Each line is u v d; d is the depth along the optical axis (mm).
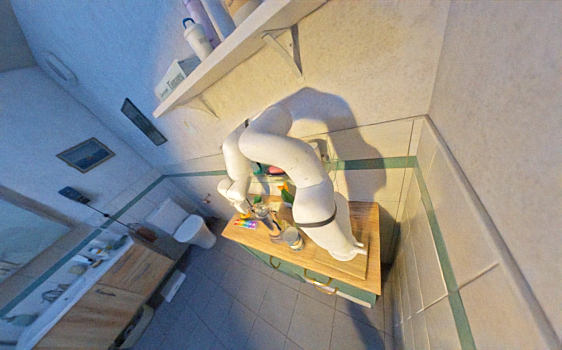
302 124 553
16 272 1079
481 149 191
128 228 1618
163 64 615
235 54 328
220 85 576
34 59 1098
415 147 433
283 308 1145
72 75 996
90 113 1421
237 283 1462
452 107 257
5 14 762
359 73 373
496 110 165
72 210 1323
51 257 1213
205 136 878
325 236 318
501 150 160
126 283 1324
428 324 338
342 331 915
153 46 569
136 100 910
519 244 140
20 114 1104
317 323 995
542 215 120
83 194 1381
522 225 137
